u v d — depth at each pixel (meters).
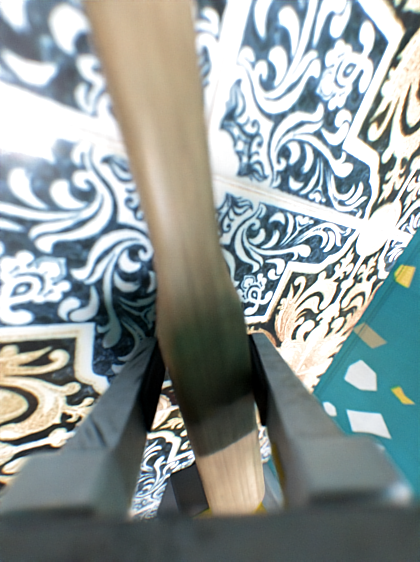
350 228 0.135
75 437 0.058
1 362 0.081
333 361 0.226
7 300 0.073
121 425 0.061
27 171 0.060
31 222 0.066
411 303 0.174
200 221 0.056
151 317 0.101
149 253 0.086
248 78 0.073
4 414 0.092
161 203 0.051
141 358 0.087
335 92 0.089
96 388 0.107
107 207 0.073
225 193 0.088
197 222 0.056
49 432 0.107
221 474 0.094
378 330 0.193
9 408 0.092
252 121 0.080
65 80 0.055
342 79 0.087
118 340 0.100
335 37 0.079
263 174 0.092
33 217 0.065
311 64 0.079
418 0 0.086
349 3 0.075
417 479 0.168
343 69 0.085
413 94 0.107
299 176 0.100
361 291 0.182
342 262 0.149
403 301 0.179
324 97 0.088
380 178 0.125
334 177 0.110
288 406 0.064
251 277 0.118
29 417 0.098
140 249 0.084
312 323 0.172
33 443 0.106
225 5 0.062
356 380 0.207
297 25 0.072
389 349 0.186
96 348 0.096
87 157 0.064
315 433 0.056
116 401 0.068
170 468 0.183
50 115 0.057
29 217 0.065
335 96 0.089
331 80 0.085
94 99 0.059
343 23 0.078
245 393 0.085
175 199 0.052
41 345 0.085
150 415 0.078
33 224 0.066
